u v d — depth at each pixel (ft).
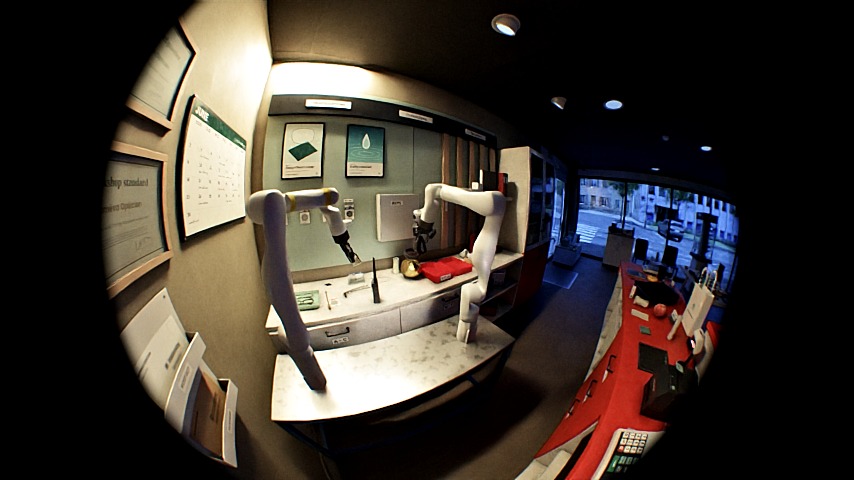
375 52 2.732
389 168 4.042
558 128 5.766
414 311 3.191
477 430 2.139
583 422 0.650
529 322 5.832
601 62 1.392
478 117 5.399
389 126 3.840
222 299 1.181
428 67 3.421
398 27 2.003
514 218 5.845
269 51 1.591
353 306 2.809
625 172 8.028
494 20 1.585
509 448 1.457
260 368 1.440
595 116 3.644
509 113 5.587
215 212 1.245
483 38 2.159
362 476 0.937
